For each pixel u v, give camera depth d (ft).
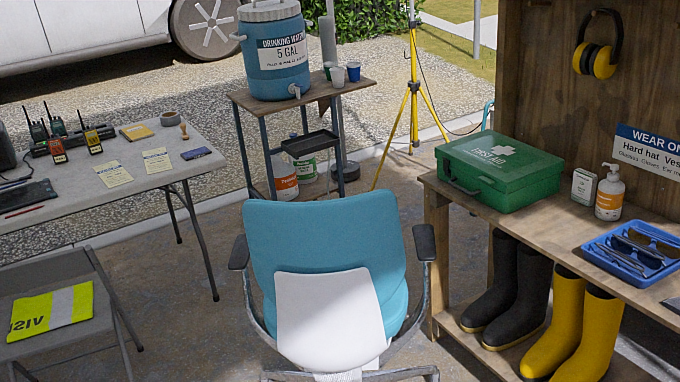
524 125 6.936
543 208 5.907
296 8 8.982
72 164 8.362
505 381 6.628
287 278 5.006
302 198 10.249
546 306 7.124
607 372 6.517
